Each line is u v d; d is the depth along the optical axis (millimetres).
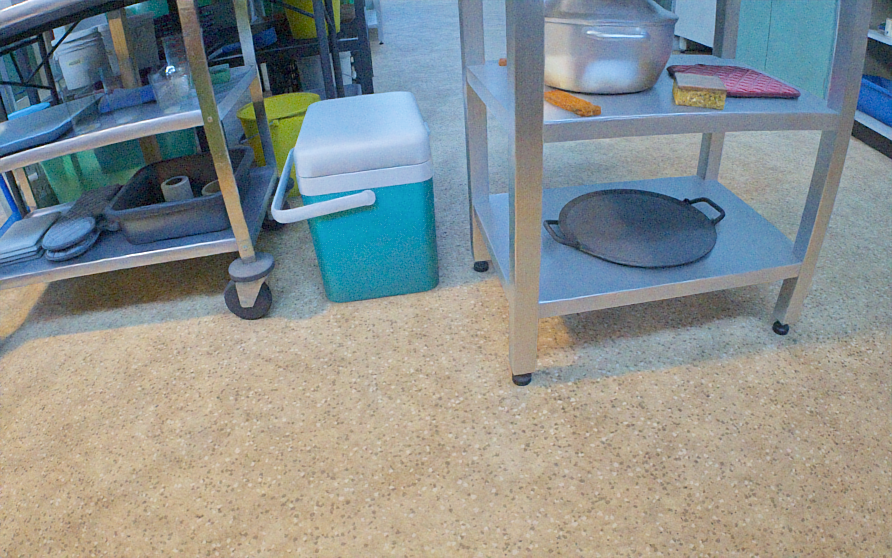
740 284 858
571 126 659
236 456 801
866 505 623
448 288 1151
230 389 927
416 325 1053
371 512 714
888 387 804
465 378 925
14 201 1348
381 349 1000
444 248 1288
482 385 909
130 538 667
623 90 734
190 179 1239
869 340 913
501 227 1008
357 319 1079
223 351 1015
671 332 988
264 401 900
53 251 1007
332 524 699
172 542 668
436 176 1648
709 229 955
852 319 971
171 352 1018
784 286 915
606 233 962
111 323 1109
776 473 704
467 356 971
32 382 947
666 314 1034
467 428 833
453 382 919
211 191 1226
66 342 1057
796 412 794
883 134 1693
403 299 1127
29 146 885
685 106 695
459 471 766
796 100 742
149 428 850
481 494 731
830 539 594
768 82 787
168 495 736
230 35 2209
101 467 775
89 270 985
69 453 795
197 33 776
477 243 1149
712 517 662
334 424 852
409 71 2920
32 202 1243
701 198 1029
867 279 1082
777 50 2216
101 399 908
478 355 972
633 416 828
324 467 781
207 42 1889
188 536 678
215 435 837
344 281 1097
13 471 751
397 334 1034
